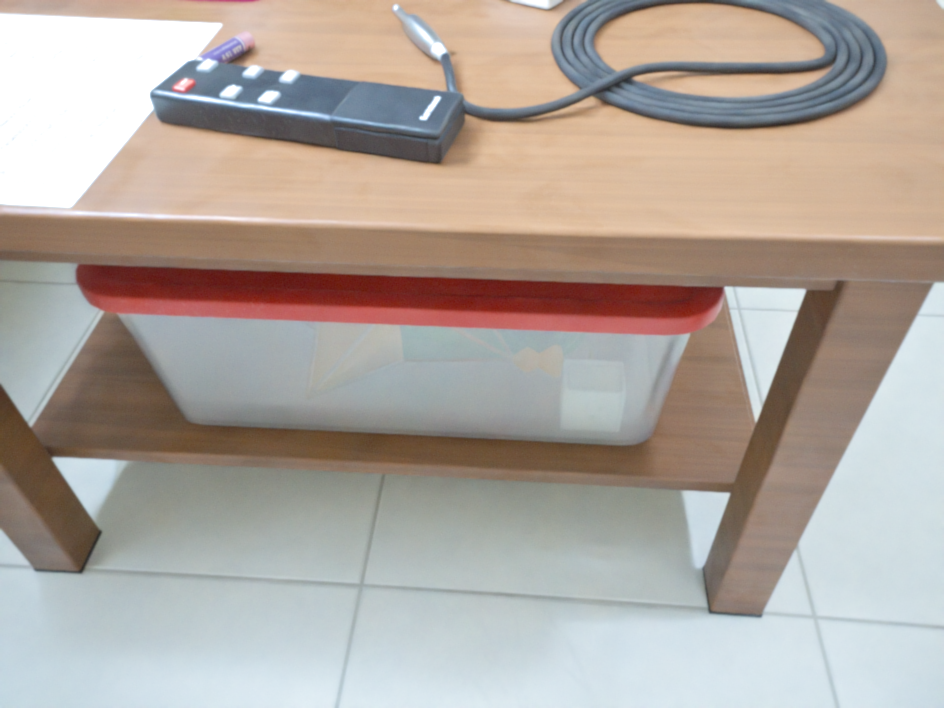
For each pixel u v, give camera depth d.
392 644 0.669
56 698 0.646
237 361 0.732
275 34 0.506
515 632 0.673
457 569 0.717
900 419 0.831
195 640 0.676
